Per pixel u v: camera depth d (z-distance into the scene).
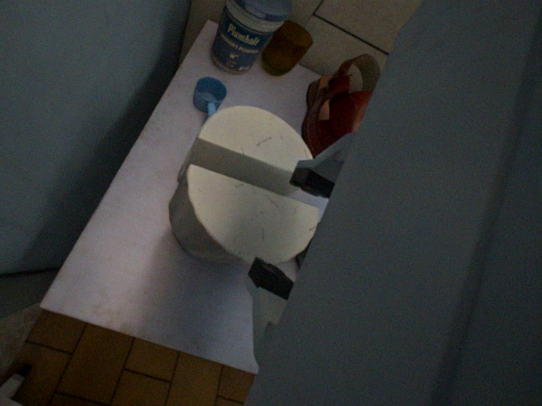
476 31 0.054
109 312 0.207
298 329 0.057
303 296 0.061
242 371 0.921
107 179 0.418
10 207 0.180
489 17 0.053
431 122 0.053
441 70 0.057
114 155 0.398
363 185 0.061
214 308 0.234
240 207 0.165
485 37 0.051
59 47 0.160
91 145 0.284
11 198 0.177
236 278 0.254
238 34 0.346
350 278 0.052
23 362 0.752
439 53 0.061
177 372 0.858
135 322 0.209
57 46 0.158
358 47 0.448
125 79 0.303
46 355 0.775
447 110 0.051
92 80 0.222
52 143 0.200
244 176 0.227
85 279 0.213
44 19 0.138
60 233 0.304
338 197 0.068
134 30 0.267
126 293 0.217
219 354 0.217
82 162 0.279
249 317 0.240
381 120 0.067
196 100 0.340
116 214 0.247
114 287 0.216
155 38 0.353
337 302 0.051
